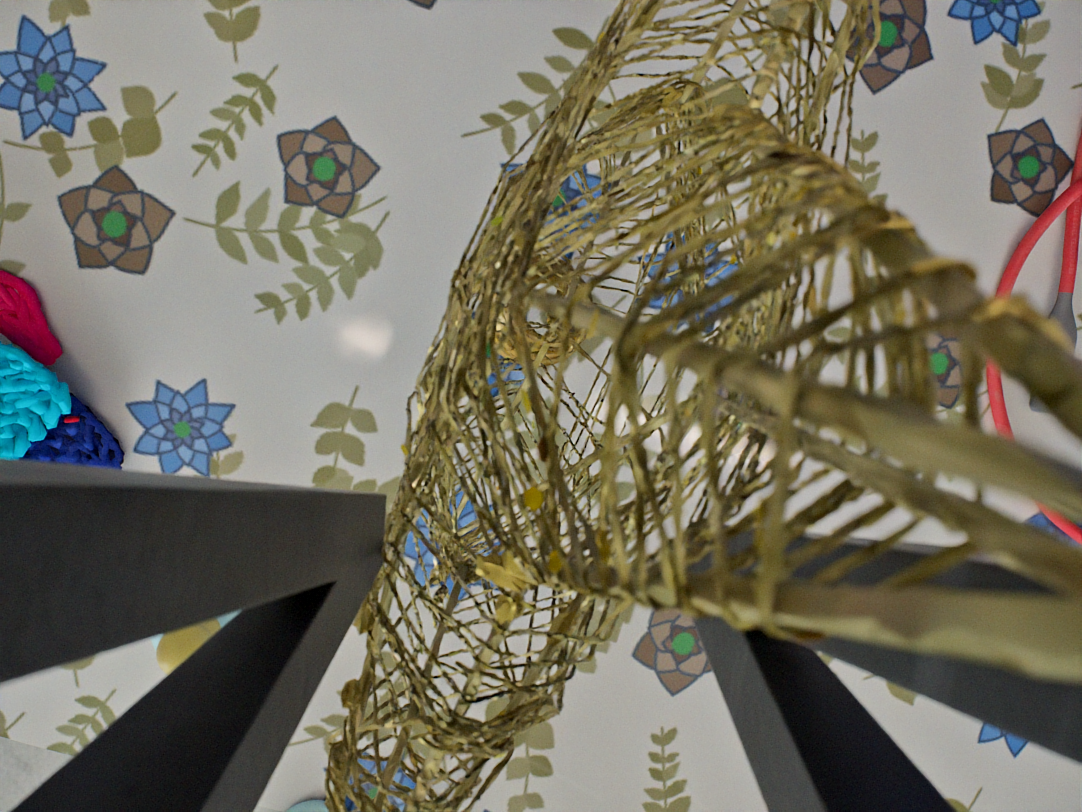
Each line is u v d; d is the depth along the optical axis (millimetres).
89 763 59
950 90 267
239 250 262
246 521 59
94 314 262
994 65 266
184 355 265
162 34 253
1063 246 271
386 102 259
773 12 261
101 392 265
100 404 266
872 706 292
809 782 64
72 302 261
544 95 261
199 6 252
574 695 285
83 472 50
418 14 256
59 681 276
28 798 56
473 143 262
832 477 281
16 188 256
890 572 55
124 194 258
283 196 261
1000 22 265
